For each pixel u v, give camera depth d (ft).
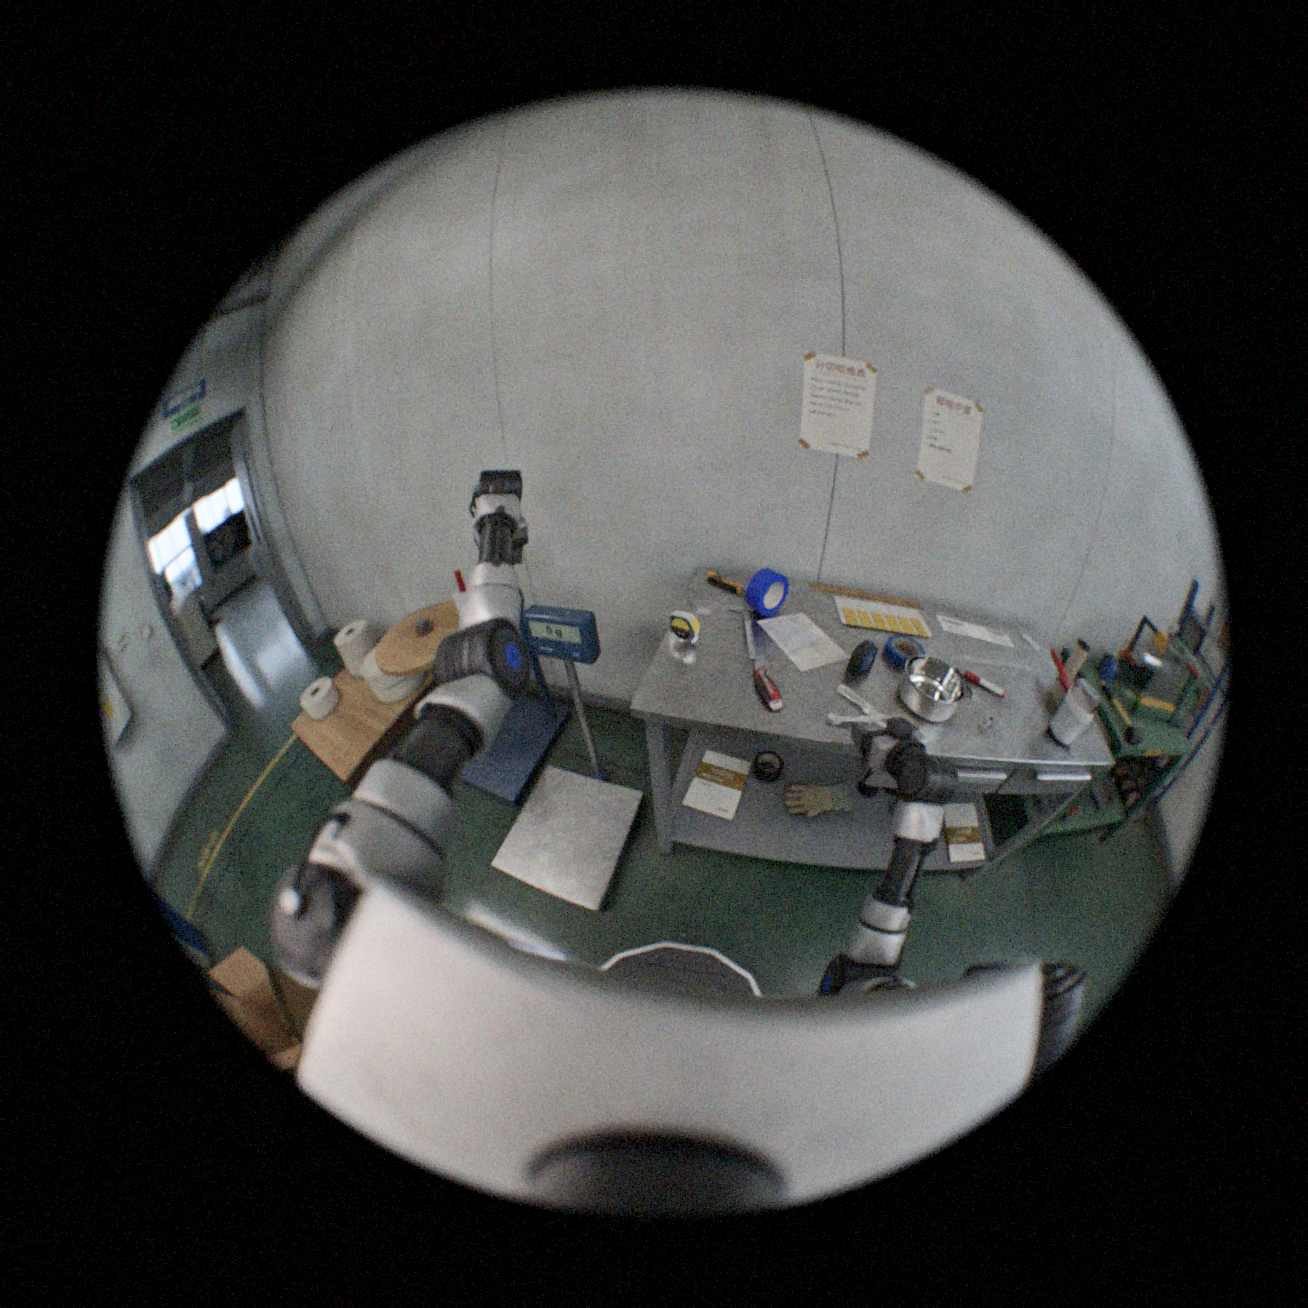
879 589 3.457
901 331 1.774
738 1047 0.190
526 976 0.252
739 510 3.444
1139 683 1.752
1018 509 2.265
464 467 3.891
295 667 7.189
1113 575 1.838
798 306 1.973
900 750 1.403
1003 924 2.220
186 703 2.904
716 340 2.412
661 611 4.499
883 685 2.292
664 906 3.453
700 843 3.493
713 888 3.608
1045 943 1.578
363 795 0.601
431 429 3.599
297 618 7.501
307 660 7.456
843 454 2.760
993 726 1.852
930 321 1.565
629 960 2.354
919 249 1.028
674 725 2.237
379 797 0.608
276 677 6.799
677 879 3.725
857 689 2.279
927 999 0.182
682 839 3.541
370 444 3.905
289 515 5.723
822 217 1.176
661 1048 0.194
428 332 2.636
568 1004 0.231
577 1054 0.183
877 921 1.017
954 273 1.037
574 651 3.292
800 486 3.099
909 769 1.252
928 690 2.209
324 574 6.646
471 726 0.983
